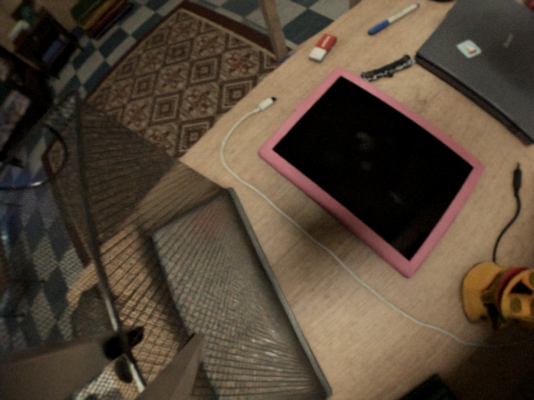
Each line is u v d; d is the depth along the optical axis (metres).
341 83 0.336
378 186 0.293
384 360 0.258
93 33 1.777
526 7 0.277
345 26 0.379
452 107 0.306
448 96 0.311
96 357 0.063
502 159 0.272
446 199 0.269
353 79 0.333
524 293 0.147
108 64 1.706
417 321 0.257
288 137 0.335
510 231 0.250
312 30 1.296
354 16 0.380
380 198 0.289
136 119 1.444
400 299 0.272
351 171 0.305
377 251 0.279
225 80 1.341
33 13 1.422
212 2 1.578
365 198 0.294
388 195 0.288
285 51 0.732
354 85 0.331
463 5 0.310
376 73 0.331
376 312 0.275
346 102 0.328
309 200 0.327
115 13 1.778
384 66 0.331
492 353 0.220
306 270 0.308
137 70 1.570
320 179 0.312
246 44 1.376
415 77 0.329
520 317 0.145
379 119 0.311
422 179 0.281
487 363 0.219
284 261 0.317
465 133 0.294
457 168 0.272
